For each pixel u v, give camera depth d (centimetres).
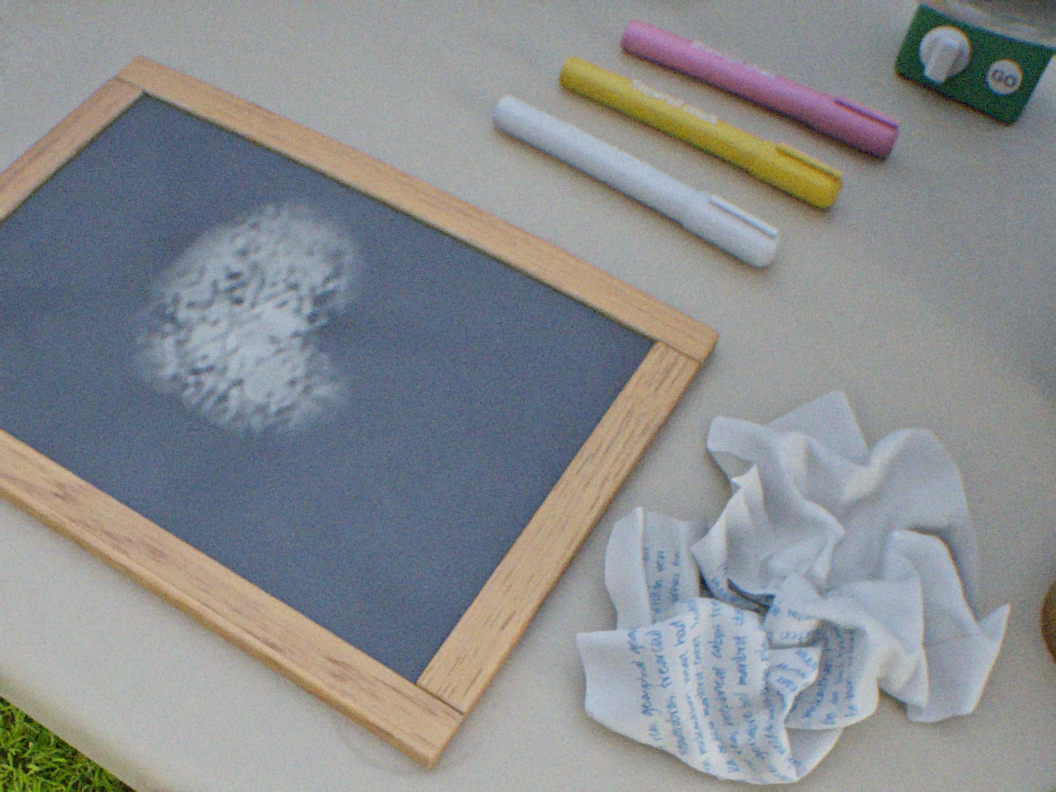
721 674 36.7
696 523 39.2
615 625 40.9
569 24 53.4
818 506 40.1
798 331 46.0
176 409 43.3
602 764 38.9
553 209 48.4
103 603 41.1
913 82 52.6
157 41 52.7
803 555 39.9
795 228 48.3
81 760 115.6
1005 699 39.9
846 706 36.3
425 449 42.6
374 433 42.9
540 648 40.5
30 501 41.5
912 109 51.8
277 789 38.6
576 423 43.1
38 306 45.2
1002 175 50.2
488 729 39.4
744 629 35.9
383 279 45.7
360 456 42.5
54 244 46.5
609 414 43.0
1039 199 49.7
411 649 39.6
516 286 45.6
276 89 51.3
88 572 41.6
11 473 41.9
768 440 40.8
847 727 39.5
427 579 40.6
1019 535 42.5
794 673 36.1
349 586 40.5
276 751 39.1
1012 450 44.0
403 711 38.4
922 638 36.4
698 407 44.5
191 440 42.8
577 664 40.3
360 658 39.1
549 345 44.5
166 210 47.2
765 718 36.7
